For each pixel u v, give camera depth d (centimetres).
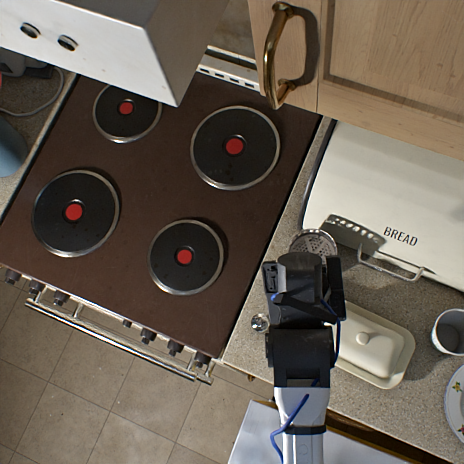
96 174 130.8
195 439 199.9
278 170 126.6
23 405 209.7
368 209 108.3
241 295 120.1
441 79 52.9
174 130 132.1
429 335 113.2
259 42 59.3
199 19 48.2
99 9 41.0
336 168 107.9
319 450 70.1
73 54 49.3
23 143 132.3
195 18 47.4
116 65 47.8
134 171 130.4
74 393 208.8
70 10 42.1
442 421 108.7
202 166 128.0
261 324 108.7
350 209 109.8
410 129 63.1
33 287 131.7
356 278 117.8
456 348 111.1
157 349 209.8
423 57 51.1
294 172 126.1
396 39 50.3
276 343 71.1
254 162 126.9
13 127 131.0
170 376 206.7
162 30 42.6
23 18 46.7
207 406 202.4
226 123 130.2
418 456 190.7
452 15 44.9
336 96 63.0
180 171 129.2
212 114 131.6
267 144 127.7
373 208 107.8
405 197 105.2
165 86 47.7
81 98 137.1
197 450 198.9
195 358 123.7
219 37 126.2
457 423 107.0
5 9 46.5
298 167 126.7
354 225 111.6
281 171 126.5
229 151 128.5
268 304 91.4
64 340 214.6
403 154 105.1
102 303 122.9
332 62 58.8
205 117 132.1
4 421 208.9
